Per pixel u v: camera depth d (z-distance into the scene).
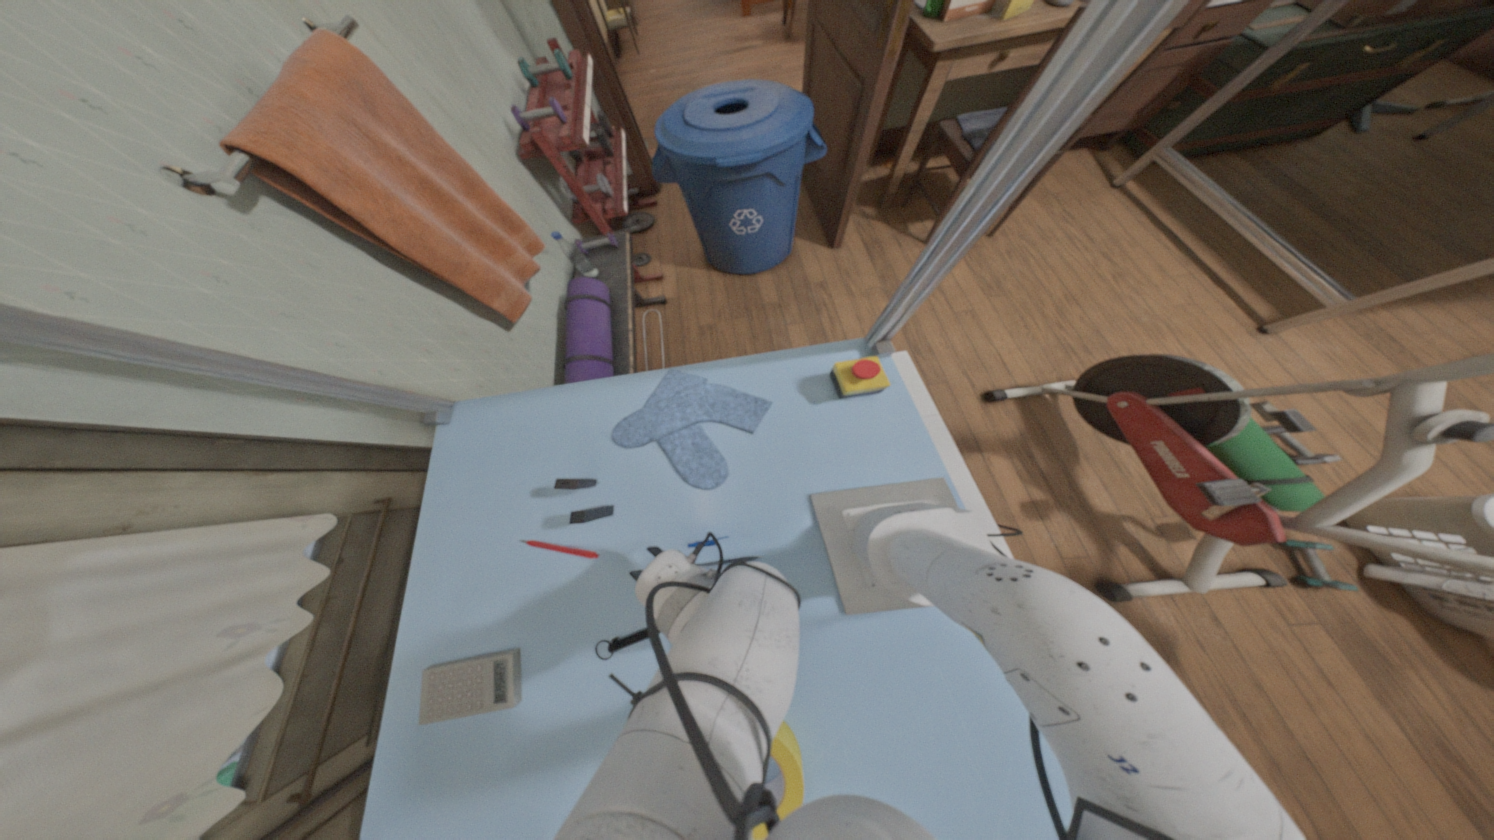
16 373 0.290
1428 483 1.041
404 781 0.390
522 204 1.086
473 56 0.994
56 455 0.317
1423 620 0.921
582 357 0.942
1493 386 1.126
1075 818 0.152
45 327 0.266
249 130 0.415
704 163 1.070
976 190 0.256
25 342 0.264
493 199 0.815
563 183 1.284
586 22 1.297
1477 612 0.849
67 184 0.330
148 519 0.358
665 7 3.237
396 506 0.591
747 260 1.594
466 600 0.463
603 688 0.403
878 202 1.809
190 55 0.429
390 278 0.621
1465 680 0.867
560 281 1.223
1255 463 1.023
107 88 0.364
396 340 0.609
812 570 0.428
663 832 0.110
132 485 0.353
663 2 3.293
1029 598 0.179
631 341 1.121
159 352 0.312
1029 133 0.202
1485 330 1.199
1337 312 1.113
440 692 0.411
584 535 0.480
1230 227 1.496
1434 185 1.459
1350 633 0.927
